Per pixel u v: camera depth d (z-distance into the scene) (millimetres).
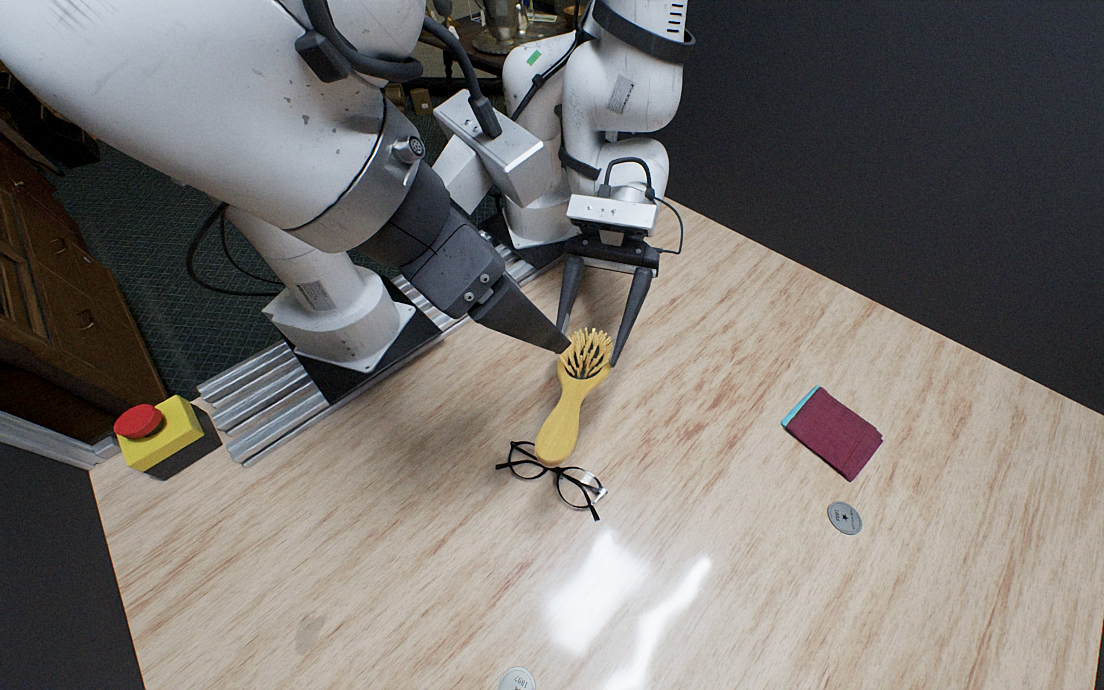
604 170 451
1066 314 510
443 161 211
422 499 472
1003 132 459
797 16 531
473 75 173
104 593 398
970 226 528
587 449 510
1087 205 446
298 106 129
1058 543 445
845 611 406
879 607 408
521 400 554
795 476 490
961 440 520
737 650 386
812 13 518
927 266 589
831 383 573
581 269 449
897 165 546
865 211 605
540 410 544
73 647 340
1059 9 387
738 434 524
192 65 109
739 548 441
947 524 457
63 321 1075
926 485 484
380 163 157
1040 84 421
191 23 104
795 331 632
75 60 101
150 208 2080
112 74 105
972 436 523
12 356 823
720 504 469
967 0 423
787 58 565
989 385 571
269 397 523
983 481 487
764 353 605
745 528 453
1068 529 454
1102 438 522
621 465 498
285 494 475
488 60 1432
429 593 414
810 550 440
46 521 398
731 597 413
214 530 450
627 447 512
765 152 660
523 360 596
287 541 444
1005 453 509
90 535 430
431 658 382
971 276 558
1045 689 369
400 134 167
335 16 115
